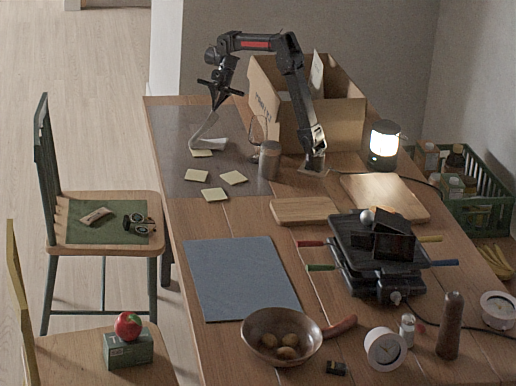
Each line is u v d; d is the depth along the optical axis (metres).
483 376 2.299
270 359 2.237
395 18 4.138
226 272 2.630
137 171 4.632
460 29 3.940
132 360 2.691
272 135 3.338
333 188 3.088
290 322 2.395
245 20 4.049
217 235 2.805
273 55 3.602
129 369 2.686
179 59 4.093
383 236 2.530
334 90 3.575
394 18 4.138
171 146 3.305
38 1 6.843
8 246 2.537
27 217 4.212
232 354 2.327
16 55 5.905
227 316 2.454
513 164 3.501
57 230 3.315
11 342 3.448
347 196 3.046
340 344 2.380
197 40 4.050
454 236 2.858
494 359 2.357
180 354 3.427
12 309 3.620
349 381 2.259
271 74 3.627
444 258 2.749
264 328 2.385
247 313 2.469
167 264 3.751
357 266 2.521
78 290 3.744
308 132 3.131
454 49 3.998
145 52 6.041
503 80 3.573
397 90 4.258
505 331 2.459
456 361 2.343
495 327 2.463
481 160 3.608
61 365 2.689
